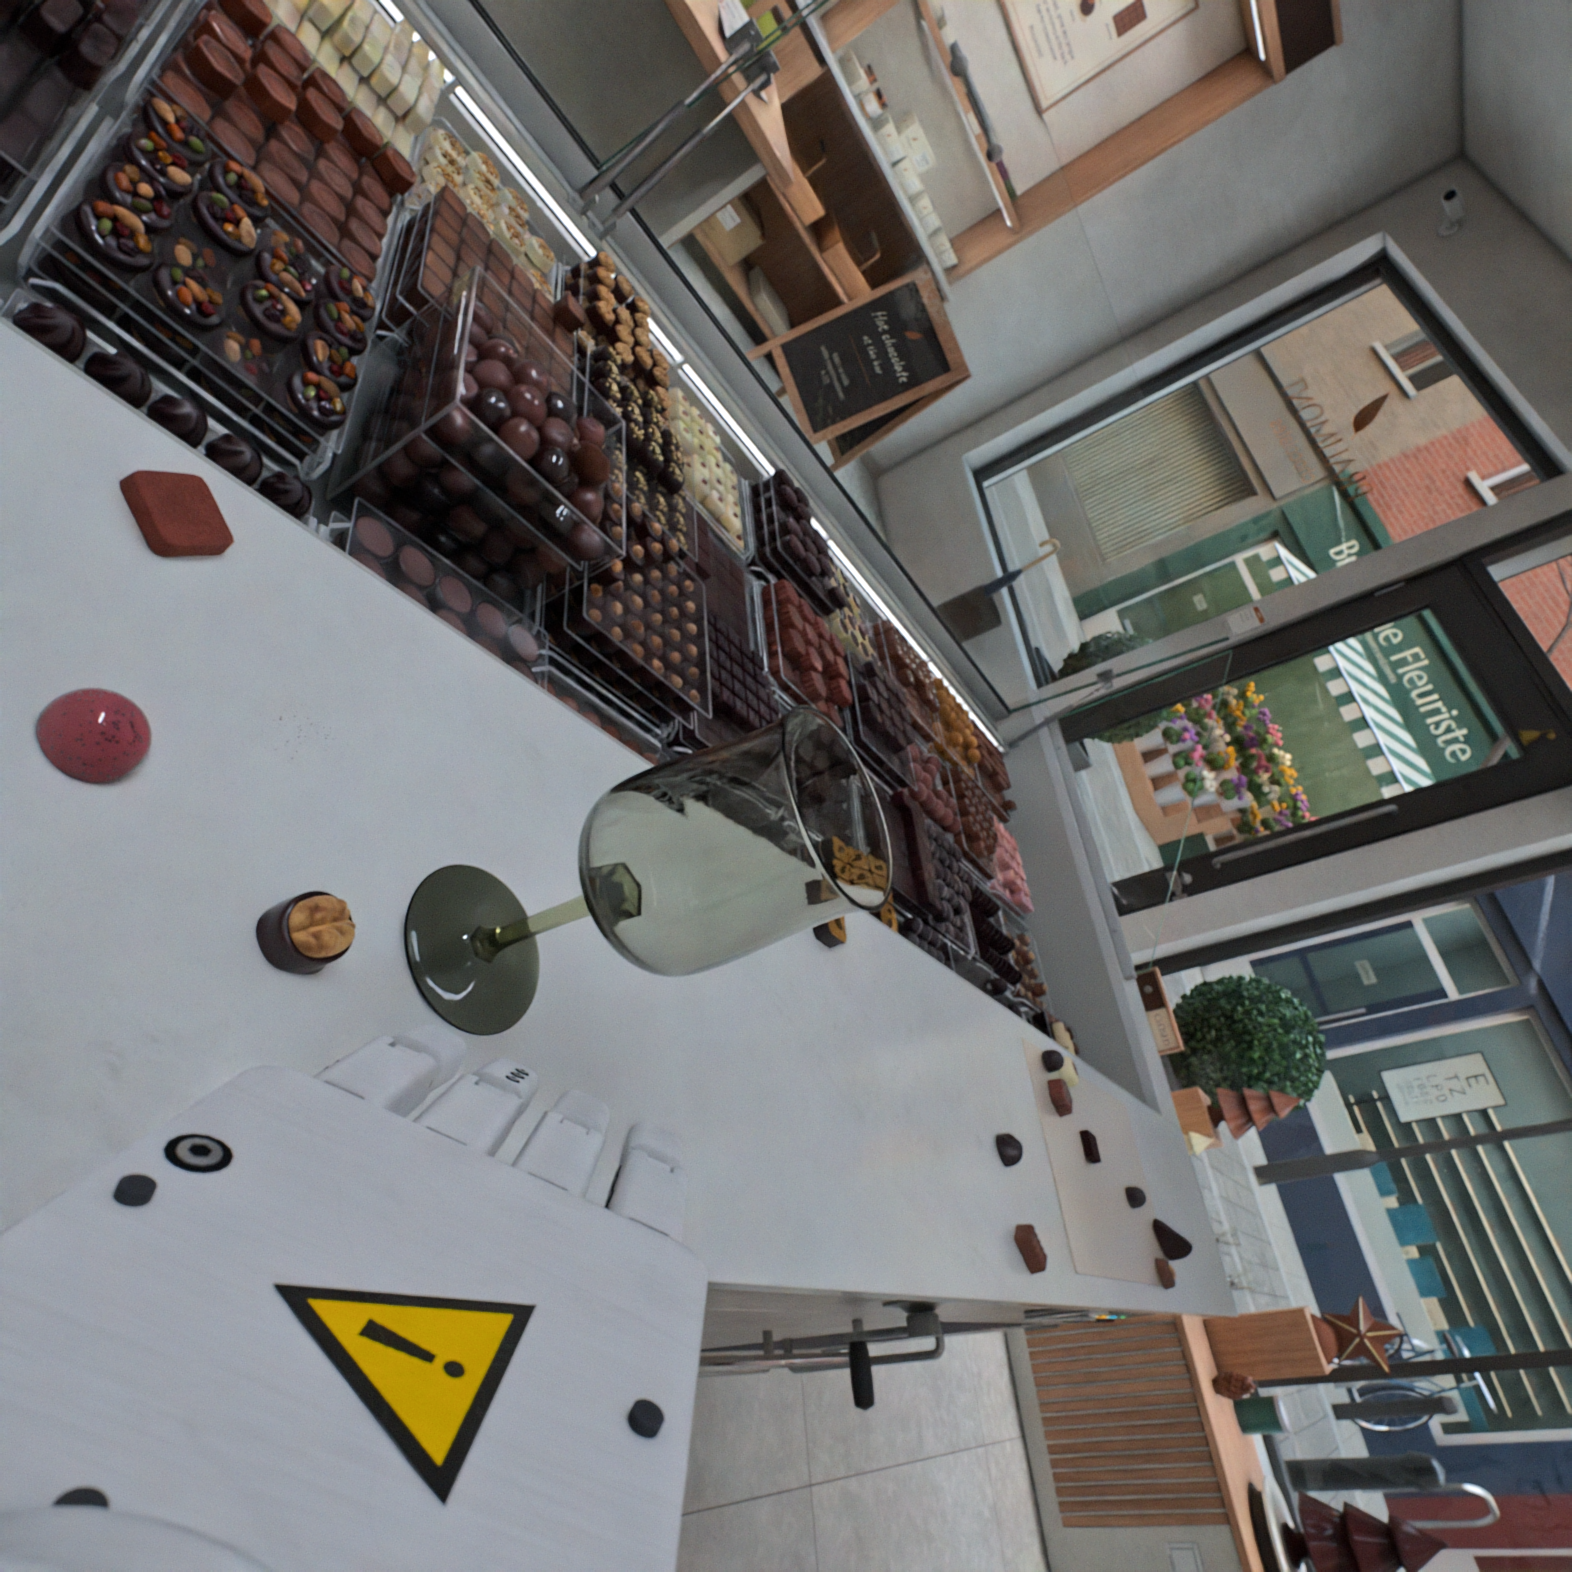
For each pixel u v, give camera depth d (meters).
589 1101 0.235
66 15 0.483
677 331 1.205
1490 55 3.744
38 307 0.461
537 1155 0.181
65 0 0.486
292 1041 0.319
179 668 0.333
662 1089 0.475
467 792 0.433
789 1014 0.611
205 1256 0.108
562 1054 0.424
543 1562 0.091
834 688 1.222
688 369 1.194
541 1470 0.101
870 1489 1.998
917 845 1.251
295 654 0.378
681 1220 0.182
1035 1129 0.949
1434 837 3.205
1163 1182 1.351
